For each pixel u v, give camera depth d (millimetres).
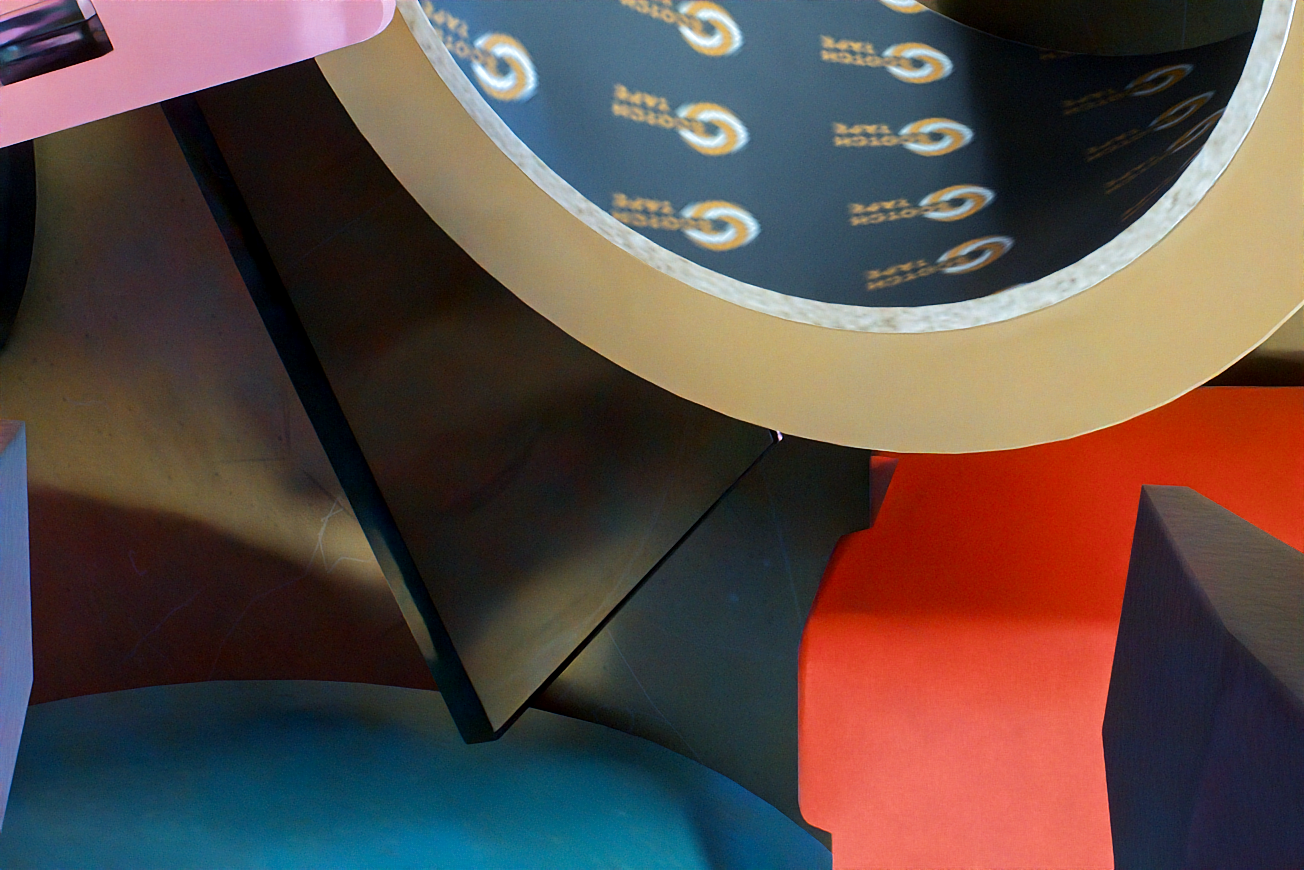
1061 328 256
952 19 308
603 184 270
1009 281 258
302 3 265
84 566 388
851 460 337
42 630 395
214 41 270
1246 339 249
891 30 303
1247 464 284
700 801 326
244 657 383
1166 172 261
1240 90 240
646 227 268
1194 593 99
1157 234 248
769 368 268
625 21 285
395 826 284
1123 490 282
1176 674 101
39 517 388
